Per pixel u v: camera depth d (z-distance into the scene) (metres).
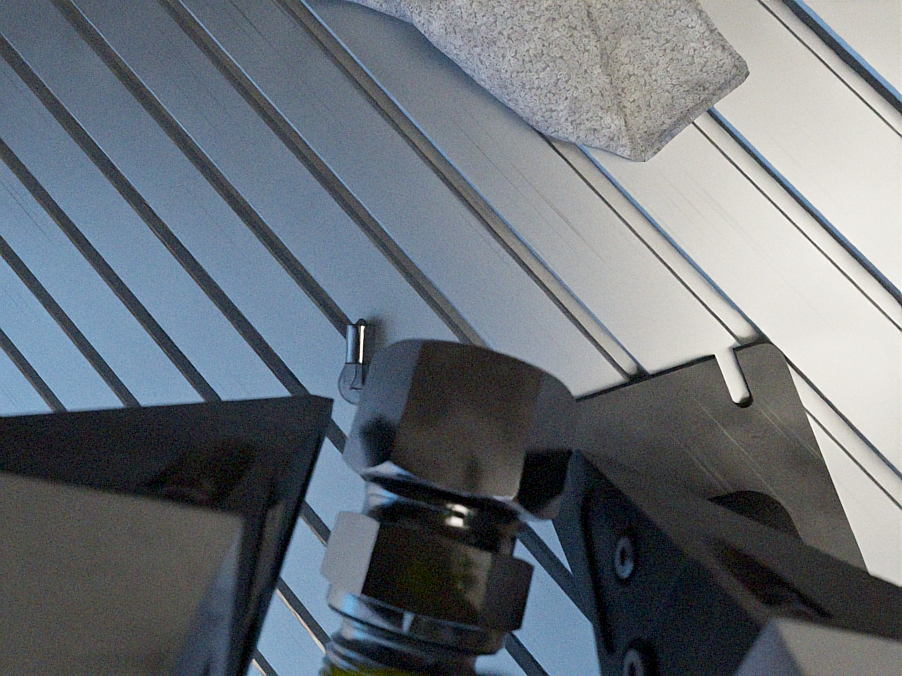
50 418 0.072
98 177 0.394
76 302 0.414
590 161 0.314
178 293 0.388
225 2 0.350
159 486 0.064
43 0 0.387
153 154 0.379
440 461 0.100
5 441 0.062
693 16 0.274
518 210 0.317
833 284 0.279
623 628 0.085
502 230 0.333
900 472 0.282
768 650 0.056
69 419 0.073
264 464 0.072
